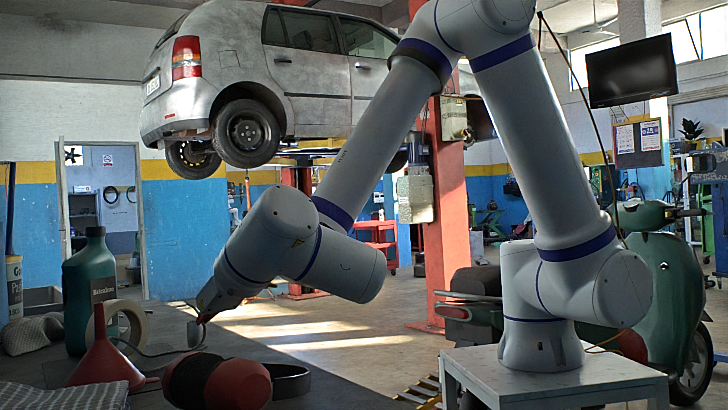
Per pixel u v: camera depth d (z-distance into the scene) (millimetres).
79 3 9072
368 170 1144
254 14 5170
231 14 5037
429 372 3918
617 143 6507
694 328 2764
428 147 5036
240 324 5978
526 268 1347
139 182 7733
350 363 4260
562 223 1179
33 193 7093
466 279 2299
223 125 4850
